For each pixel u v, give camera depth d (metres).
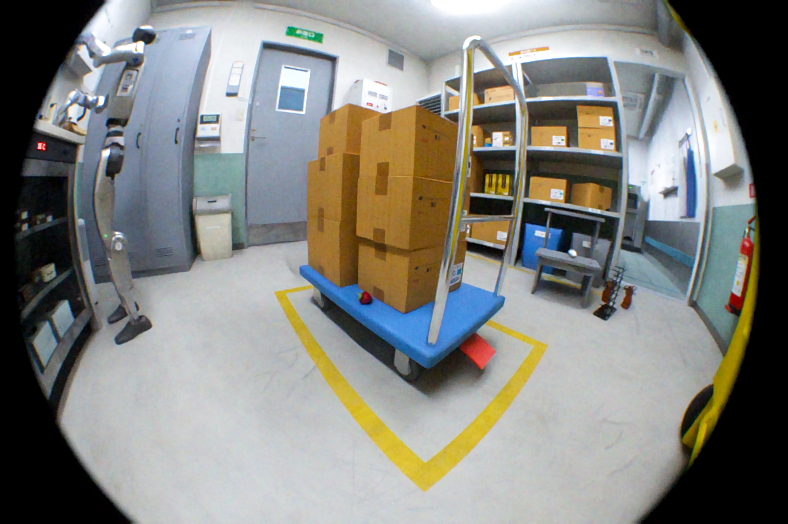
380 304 0.650
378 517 0.196
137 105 0.625
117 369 0.285
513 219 0.623
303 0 1.222
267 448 0.306
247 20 1.127
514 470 0.260
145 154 0.789
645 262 1.984
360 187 0.656
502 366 0.599
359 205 0.670
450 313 0.608
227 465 0.230
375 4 1.398
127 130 0.636
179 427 0.259
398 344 0.500
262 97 1.602
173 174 0.963
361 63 2.000
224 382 0.451
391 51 2.152
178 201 1.027
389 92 1.982
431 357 0.435
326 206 0.754
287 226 2.085
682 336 0.393
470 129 0.339
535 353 0.639
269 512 0.164
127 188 0.751
